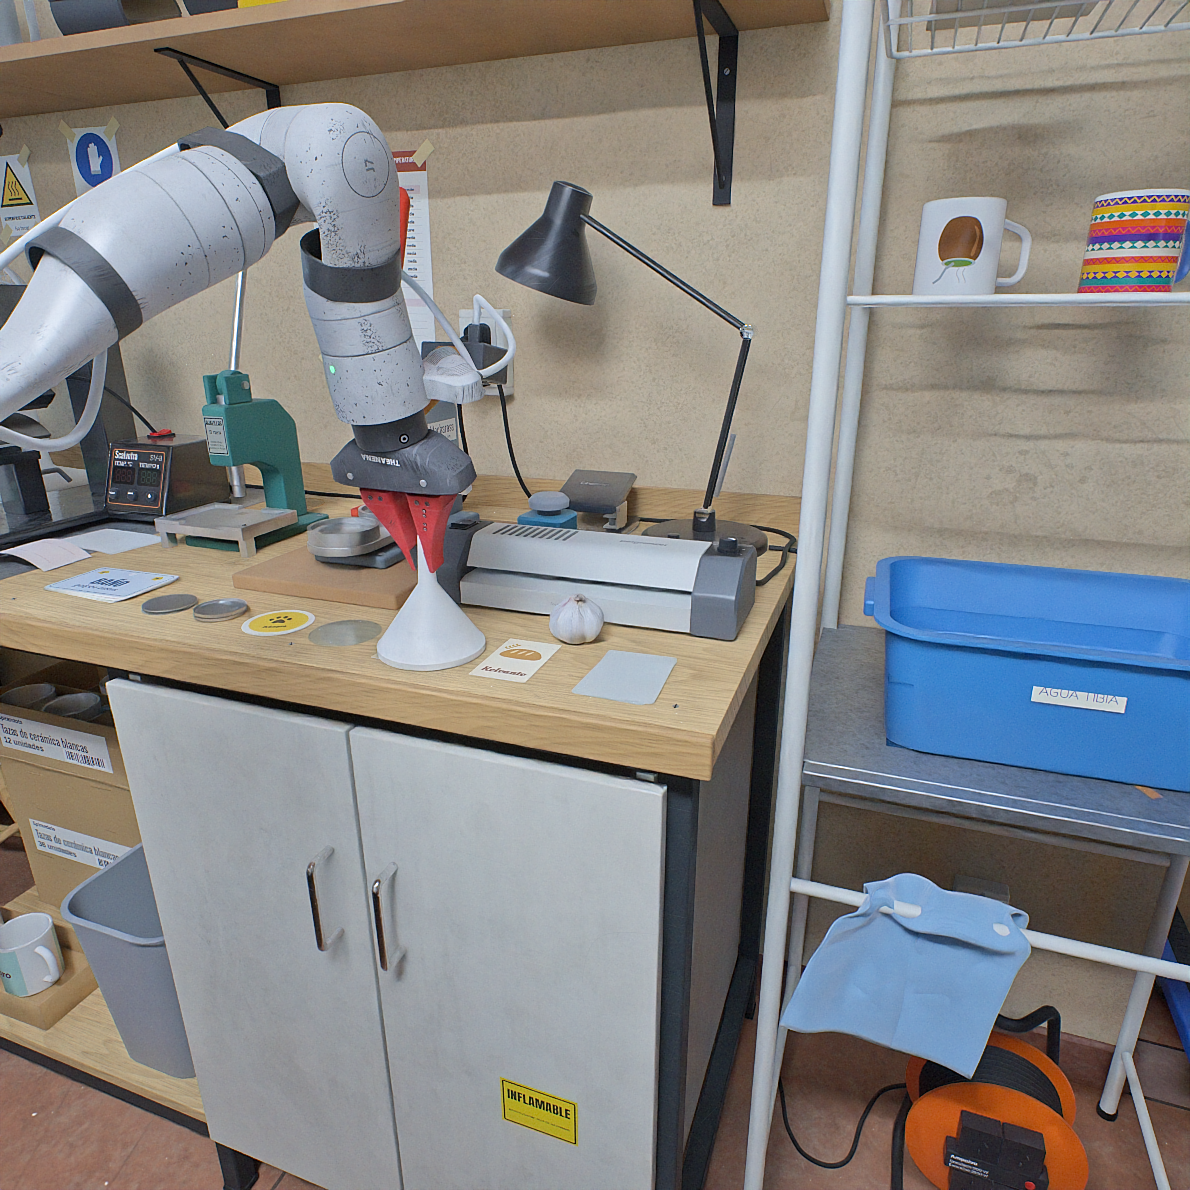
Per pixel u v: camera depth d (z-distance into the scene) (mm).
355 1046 886
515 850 713
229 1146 1050
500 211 1171
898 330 1041
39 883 1454
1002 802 729
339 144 500
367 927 816
